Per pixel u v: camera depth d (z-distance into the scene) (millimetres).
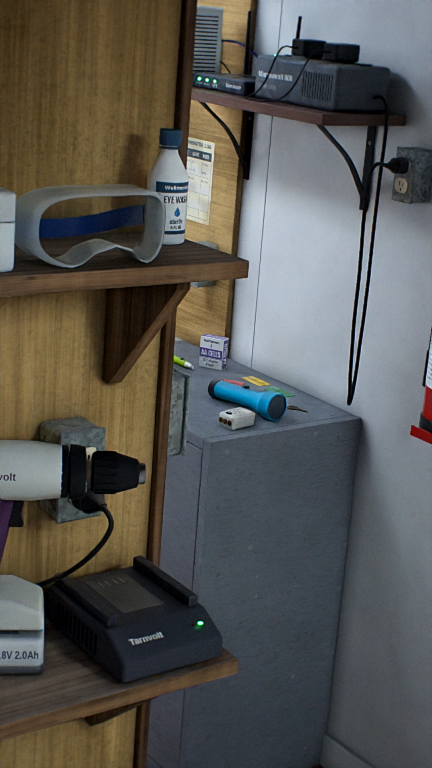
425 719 2809
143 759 1696
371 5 2706
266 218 3070
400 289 2728
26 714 1321
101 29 1385
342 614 3000
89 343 1485
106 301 1479
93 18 1376
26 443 1354
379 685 2921
